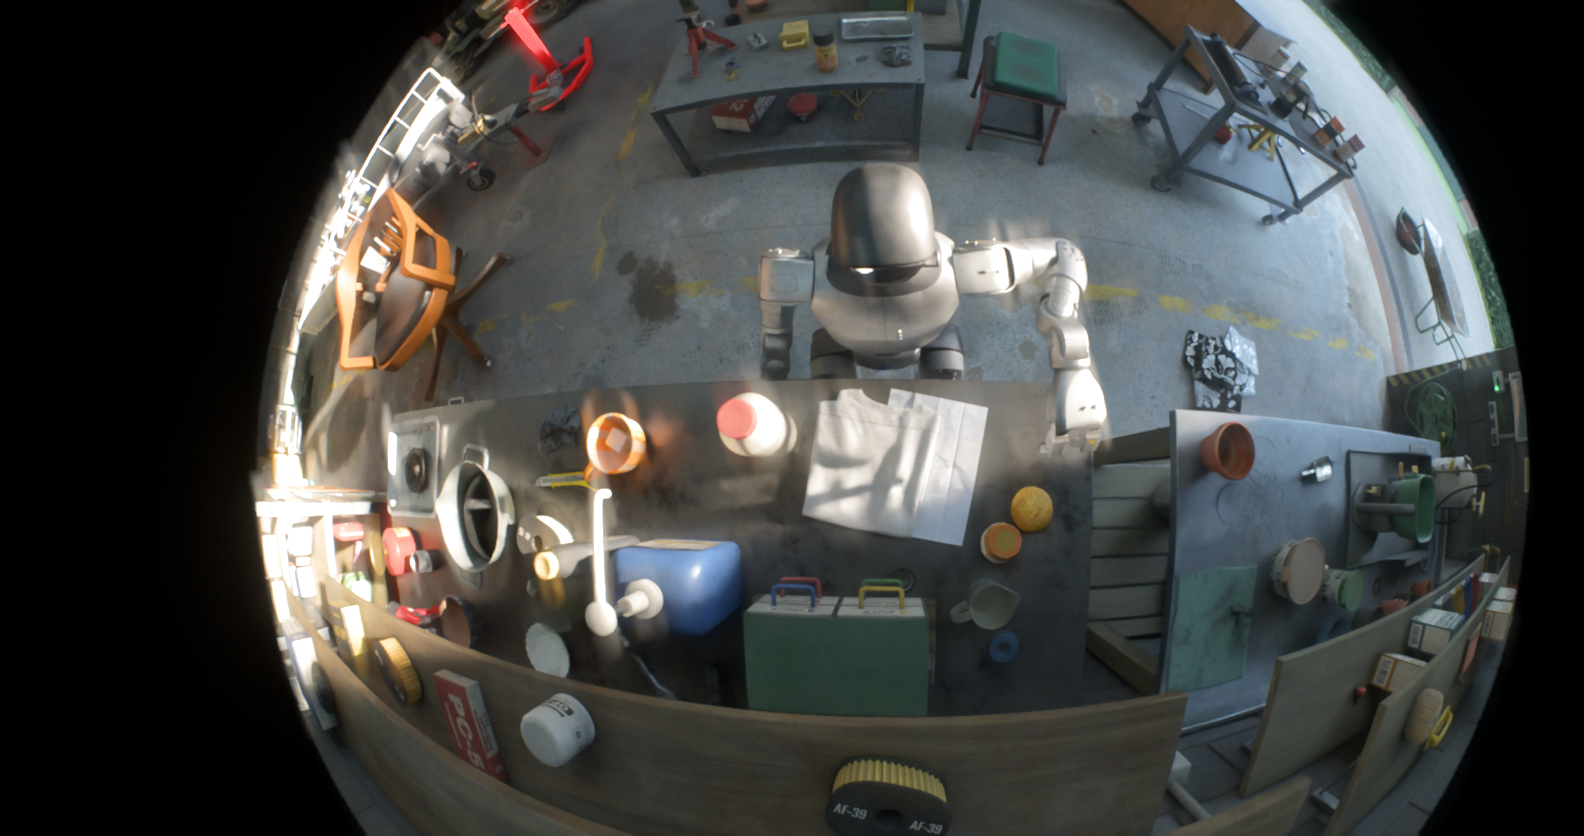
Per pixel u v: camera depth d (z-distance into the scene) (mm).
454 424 941
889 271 639
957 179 1840
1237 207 1844
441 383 1825
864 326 759
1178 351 1829
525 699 534
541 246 1836
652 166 1842
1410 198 1877
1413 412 1589
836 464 929
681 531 937
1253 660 963
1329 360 1832
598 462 879
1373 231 1856
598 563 558
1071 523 938
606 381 1825
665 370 1826
